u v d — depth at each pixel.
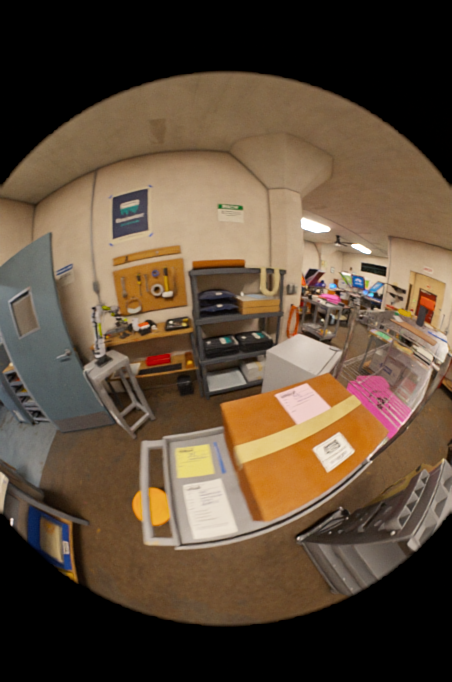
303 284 3.965
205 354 1.574
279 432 0.364
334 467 0.245
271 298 1.490
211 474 0.462
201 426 1.498
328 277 6.736
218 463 0.504
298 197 1.135
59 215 0.613
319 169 0.734
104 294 1.305
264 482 0.252
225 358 1.603
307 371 0.885
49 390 0.890
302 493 0.212
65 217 0.674
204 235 1.331
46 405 0.898
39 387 0.811
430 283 2.166
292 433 0.355
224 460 0.515
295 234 1.372
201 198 1.112
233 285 1.668
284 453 0.309
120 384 1.846
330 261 6.312
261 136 0.497
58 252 0.848
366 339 3.108
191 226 1.251
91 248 1.009
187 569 0.274
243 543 0.500
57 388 0.940
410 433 0.825
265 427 0.385
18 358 0.592
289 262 1.525
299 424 0.377
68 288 1.101
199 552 0.427
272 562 0.318
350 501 0.586
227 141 0.619
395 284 2.258
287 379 1.040
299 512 0.293
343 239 3.866
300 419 0.392
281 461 0.292
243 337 1.769
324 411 0.401
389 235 1.803
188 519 0.299
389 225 1.374
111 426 1.382
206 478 0.447
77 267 1.047
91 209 0.779
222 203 1.187
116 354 1.185
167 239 1.255
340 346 2.840
